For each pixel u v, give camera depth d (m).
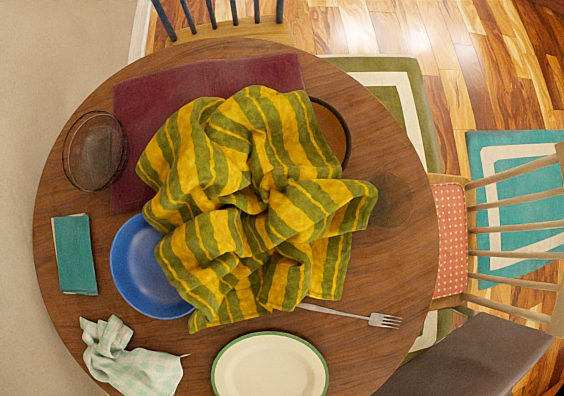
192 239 0.426
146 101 0.557
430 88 1.365
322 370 0.468
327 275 0.502
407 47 1.400
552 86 1.397
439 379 0.684
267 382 0.473
